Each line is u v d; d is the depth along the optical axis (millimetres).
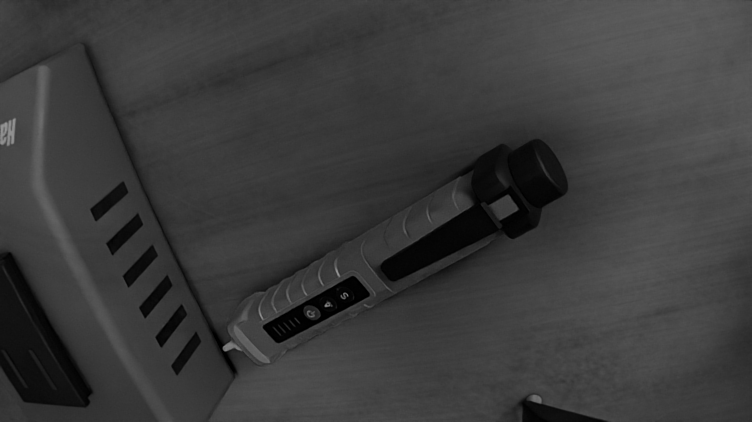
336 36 208
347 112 221
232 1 211
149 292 248
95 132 230
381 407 286
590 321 236
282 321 244
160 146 248
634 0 177
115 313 229
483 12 192
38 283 226
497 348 253
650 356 236
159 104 238
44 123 207
